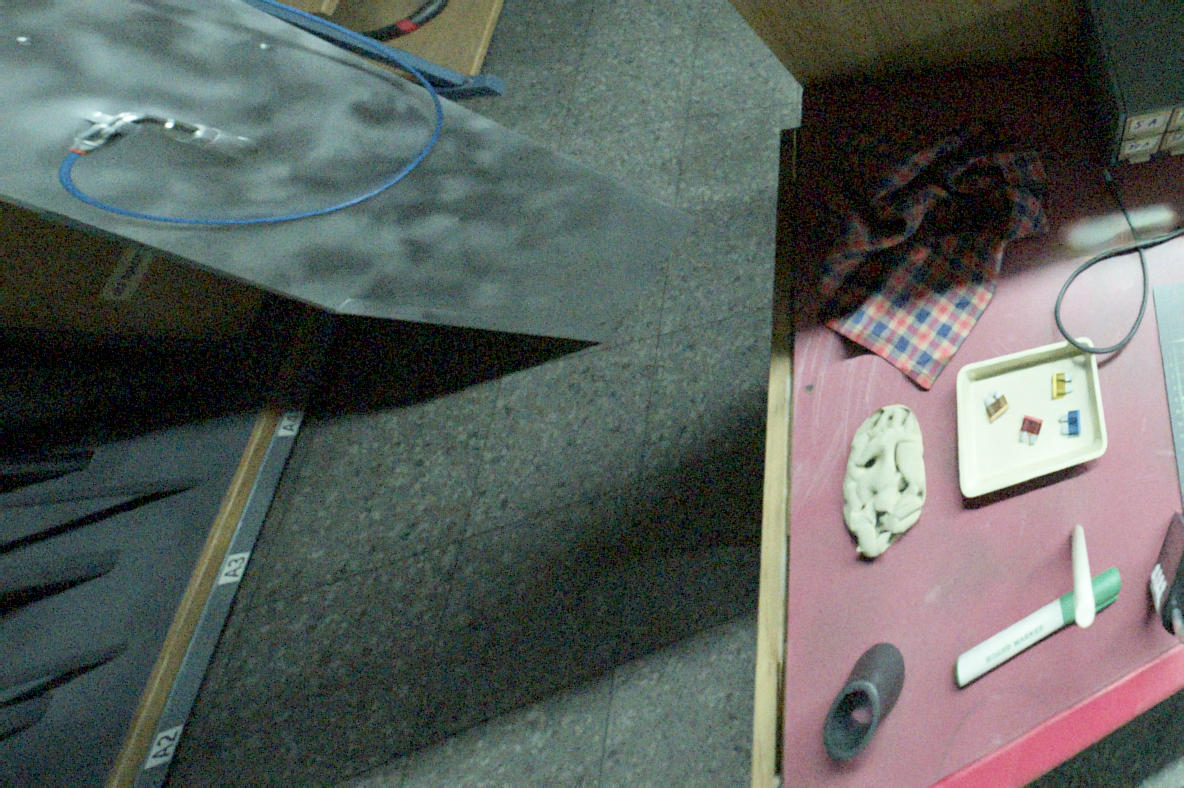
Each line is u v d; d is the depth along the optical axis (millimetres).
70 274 721
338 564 822
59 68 444
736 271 1135
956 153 477
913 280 411
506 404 953
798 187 453
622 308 1045
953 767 301
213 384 835
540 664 820
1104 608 349
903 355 391
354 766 739
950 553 345
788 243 431
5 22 418
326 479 861
